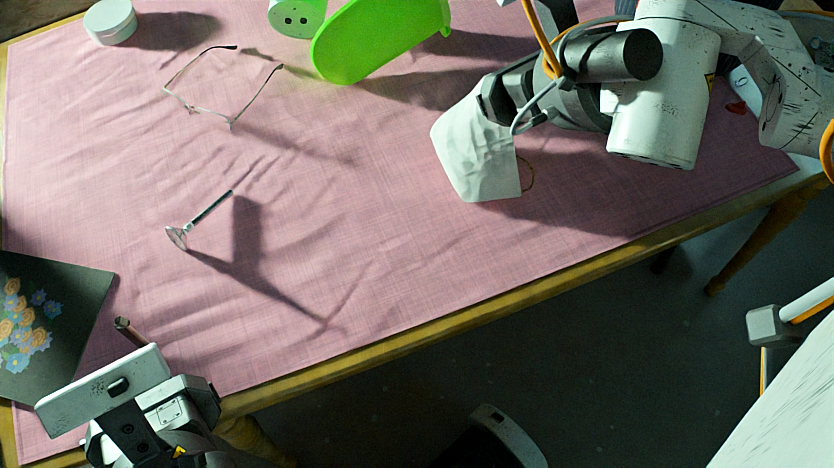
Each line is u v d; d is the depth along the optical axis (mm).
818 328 151
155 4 984
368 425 1362
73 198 778
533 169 790
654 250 734
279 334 677
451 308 692
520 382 1409
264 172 793
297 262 724
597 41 387
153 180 790
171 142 823
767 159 798
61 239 744
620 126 408
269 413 1377
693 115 387
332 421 1367
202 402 490
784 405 117
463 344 1460
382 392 1402
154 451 395
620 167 791
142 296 702
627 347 1447
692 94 384
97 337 675
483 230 744
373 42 810
